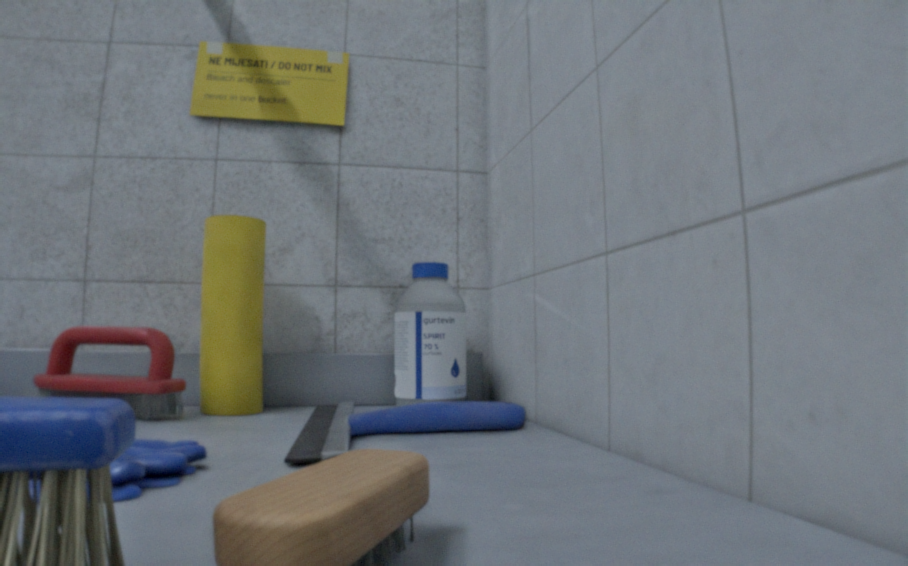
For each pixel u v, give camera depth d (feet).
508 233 2.114
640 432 1.197
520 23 2.002
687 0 1.031
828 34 0.710
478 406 1.512
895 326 0.619
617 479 0.967
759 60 0.849
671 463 1.077
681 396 1.058
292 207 2.184
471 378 2.213
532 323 1.855
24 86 1.949
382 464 0.628
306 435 1.305
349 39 2.303
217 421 1.611
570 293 1.574
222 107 2.117
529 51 1.910
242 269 1.792
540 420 1.764
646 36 1.183
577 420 1.506
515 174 2.045
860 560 0.537
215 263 1.772
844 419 0.686
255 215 2.144
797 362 0.776
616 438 1.297
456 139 2.380
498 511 0.801
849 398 0.681
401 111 2.331
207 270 1.783
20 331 1.876
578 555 0.619
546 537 0.685
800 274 0.775
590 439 1.427
